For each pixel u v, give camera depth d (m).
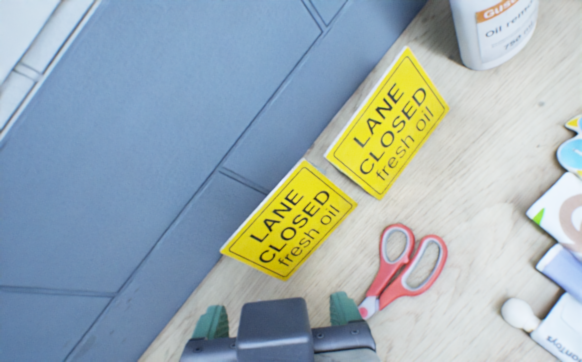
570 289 0.333
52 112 0.302
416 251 0.416
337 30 0.447
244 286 0.521
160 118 0.366
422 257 0.421
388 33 0.510
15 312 0.388
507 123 0.420
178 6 0.316
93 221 0.385
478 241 0.399
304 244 0.471
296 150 0.530
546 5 0.439
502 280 0.378
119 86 0.323
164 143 0.385
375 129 0.410
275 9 0.377
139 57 0.320
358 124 0.395
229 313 0.520
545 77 0.416
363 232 0.462
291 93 0.459
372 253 0.449
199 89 0.375
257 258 0.449
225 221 0.520
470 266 0.395
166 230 0.458
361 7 0.451
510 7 0.365
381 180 0.449
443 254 0.401
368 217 0.465
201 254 0.529
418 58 0.498
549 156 0.391
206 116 0.399
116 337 0.515
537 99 0.413
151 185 0.405
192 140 0.405
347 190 0.490
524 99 0.419
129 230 0.421
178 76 0.353
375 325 0.423
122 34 0.301
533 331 0.333
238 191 0.501
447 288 0.399
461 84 0.459
